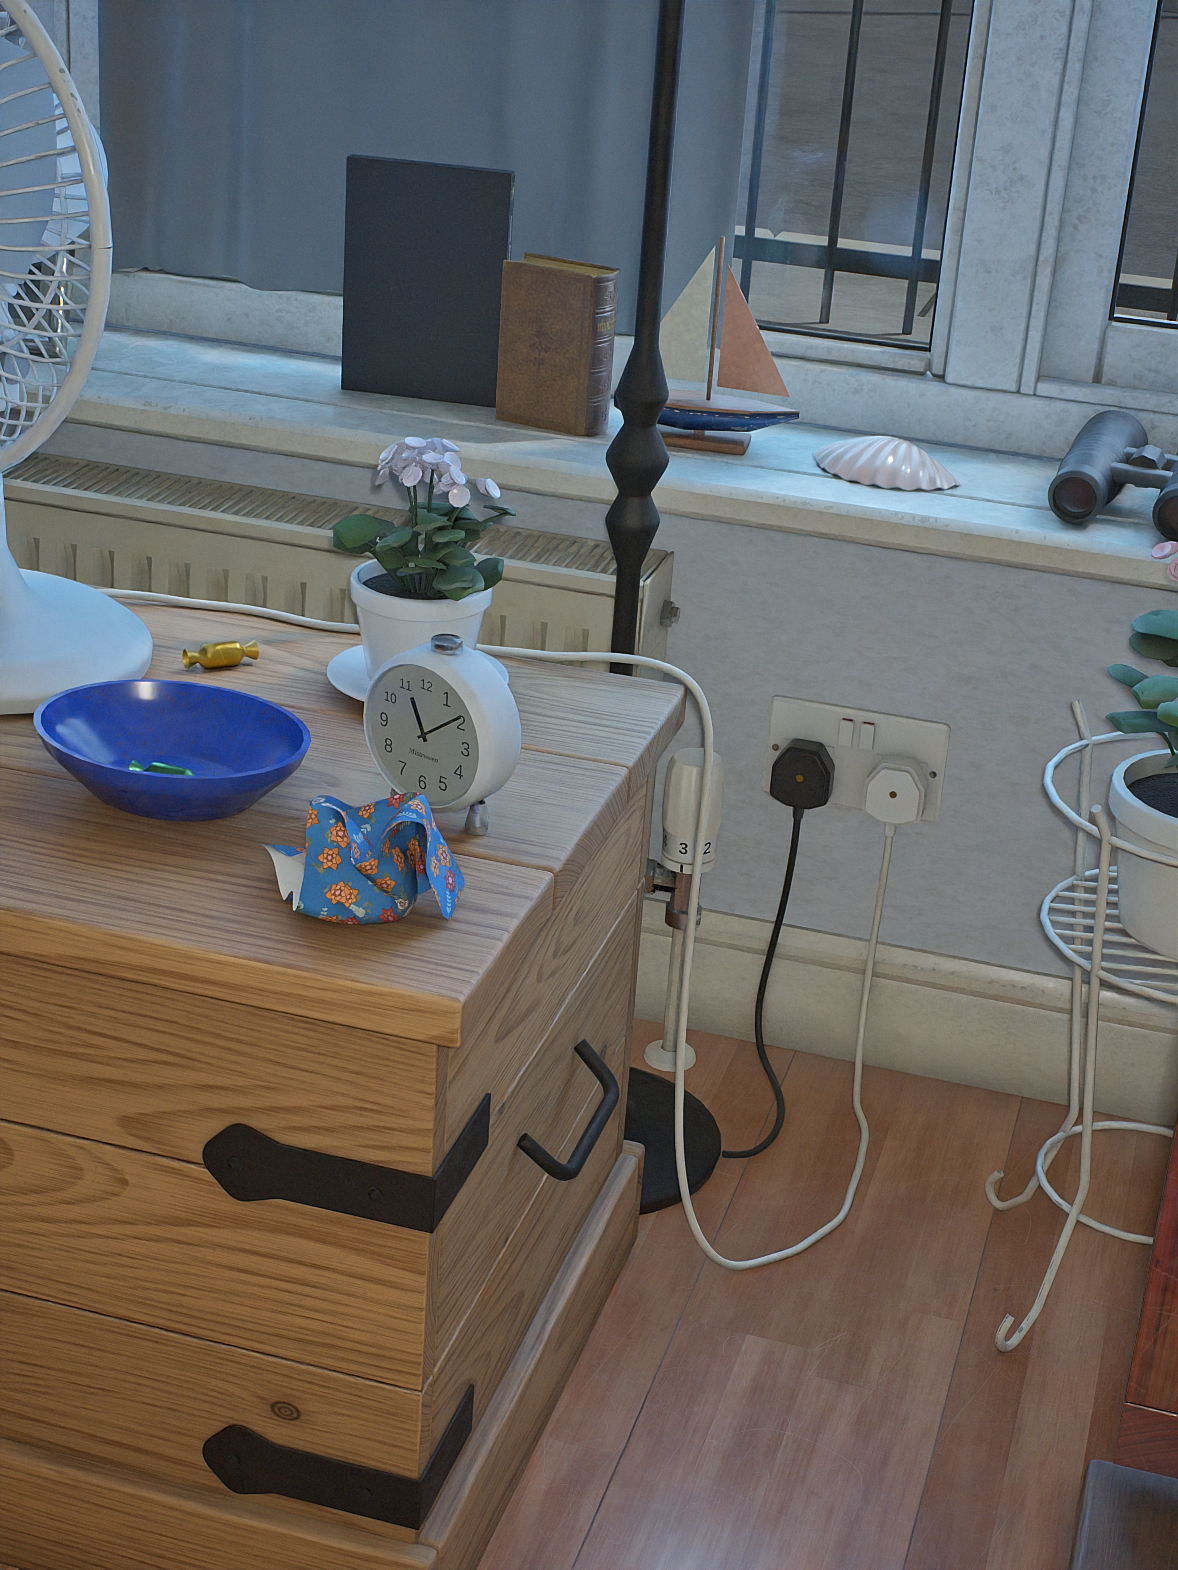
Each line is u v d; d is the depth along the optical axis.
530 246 2.006
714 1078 2.029
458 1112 1.307
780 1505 1.557
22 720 1.487
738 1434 1.617
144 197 2.092
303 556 1.926
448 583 1.480
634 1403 1.639
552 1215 1.578
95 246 1.330
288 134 2.016
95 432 2.058
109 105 2.043
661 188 1.610
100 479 1.994
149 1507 1.408
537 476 1.885
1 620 1.528
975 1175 1.921
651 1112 1.919
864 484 1.875
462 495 1.486
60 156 1.382
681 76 1.901
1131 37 1.850
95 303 1.344
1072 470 1.800
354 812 1.288
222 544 1.942
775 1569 1.503
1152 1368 0.985
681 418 1.921
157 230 2.109
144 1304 1.369
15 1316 1.400
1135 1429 0.991
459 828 1.390
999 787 1.951
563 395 1.938
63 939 1.262
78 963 1.265
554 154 1.985
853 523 1.828
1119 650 1.880
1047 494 1.885
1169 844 1.573
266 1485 1.391
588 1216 1.686
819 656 1.952
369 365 2.009
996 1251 1.828
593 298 1.897
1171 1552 0.968
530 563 1.872
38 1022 1.313
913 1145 1.955
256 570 1.942
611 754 1.499
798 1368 1.685
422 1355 1.327
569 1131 1.590
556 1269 1.619
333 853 1.263
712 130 1.933
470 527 1.508
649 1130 1.896
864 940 2.033
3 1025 1.320
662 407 1.672
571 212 1.997
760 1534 1.531
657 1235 1.818
